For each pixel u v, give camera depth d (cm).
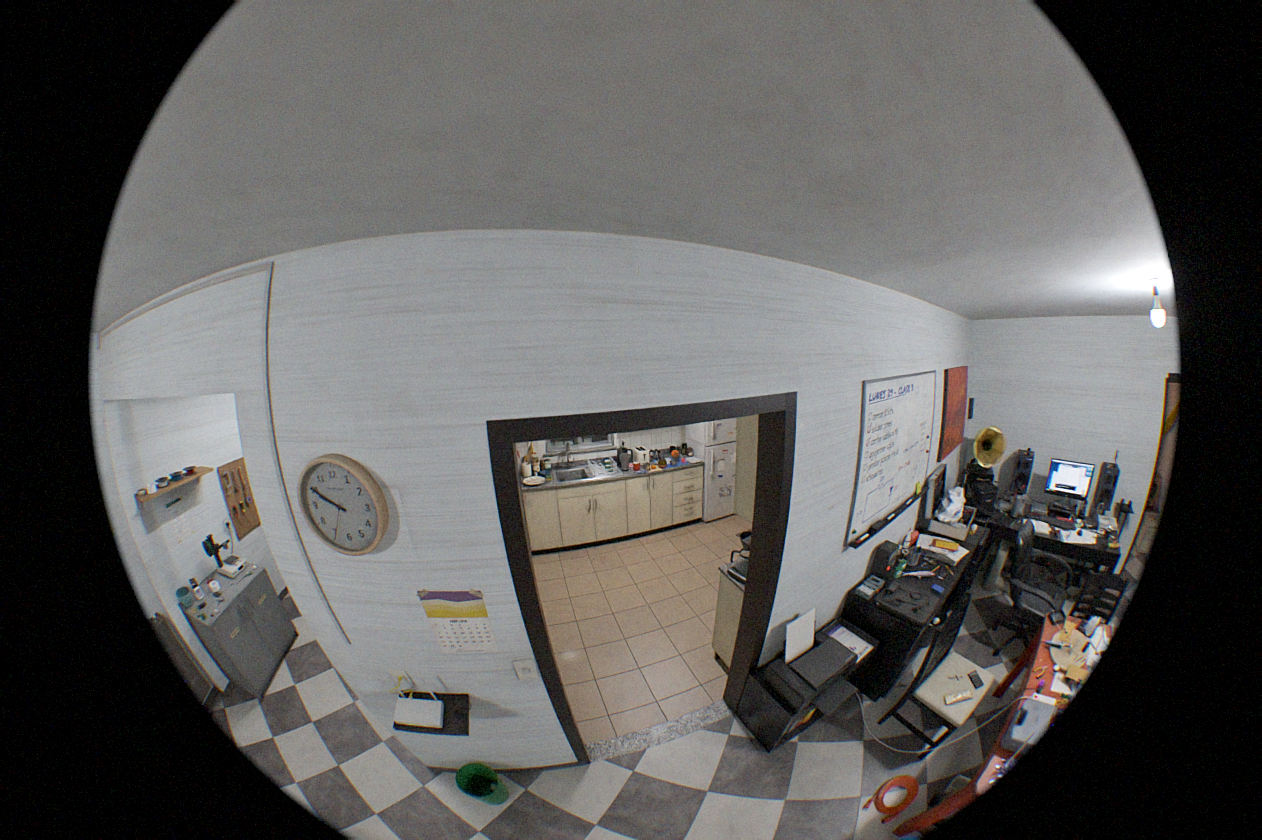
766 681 105.1
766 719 93.7
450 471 72.1
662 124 39.1
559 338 81.2
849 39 16.9
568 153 45.7
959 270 87.2
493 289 74.8
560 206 65.8
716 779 71.3
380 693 56.0
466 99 28.4
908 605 105.9
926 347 161.9
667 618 222.1
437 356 70.5
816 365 115.2
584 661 174.2
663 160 49.3
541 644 80.1
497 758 70.4
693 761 86.7
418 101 25.8
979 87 12.6
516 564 77.9
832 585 134.2
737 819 40.3
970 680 46.6
